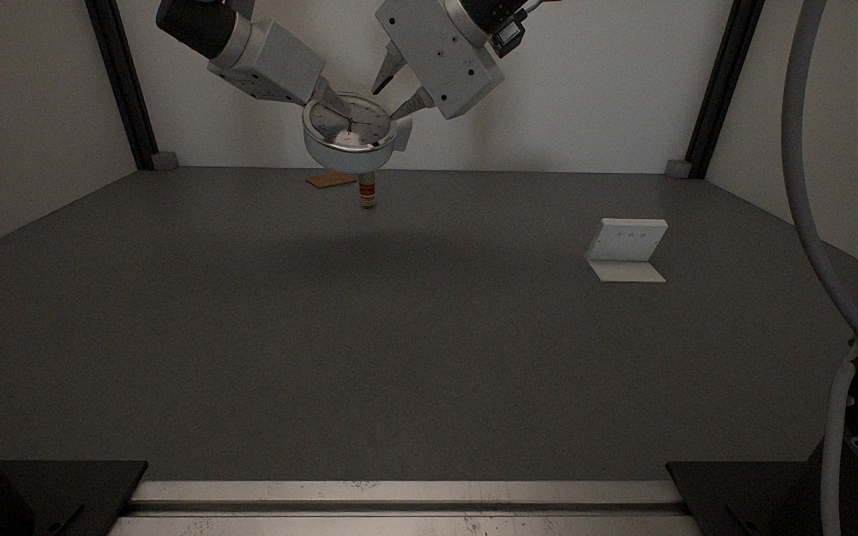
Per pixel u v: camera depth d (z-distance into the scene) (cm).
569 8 90.1
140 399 39.5
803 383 43.0
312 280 58.7
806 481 22.7
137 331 48.2
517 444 36.0
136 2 88.5
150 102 98.0
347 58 94.1
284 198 86.8
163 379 41.8
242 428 36.9
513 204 86.3
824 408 40.2
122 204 82.1
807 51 12.6
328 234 72.0
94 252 64.7
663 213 83.6
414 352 46.0
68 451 34.5
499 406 39.6
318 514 27.1
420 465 34.1
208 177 97.8
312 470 33.5
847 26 69.8
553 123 101.4
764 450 35.9
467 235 72.7
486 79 45.0
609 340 48.5
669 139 103.6
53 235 69.6
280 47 43.4
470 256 65.9
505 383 42.2
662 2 89.8
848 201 69.3
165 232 71.4
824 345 48.4
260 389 40.9
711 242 72.2
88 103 86.3
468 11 43.7
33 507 25.4
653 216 82.1
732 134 95.2
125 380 41.6
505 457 34.9
